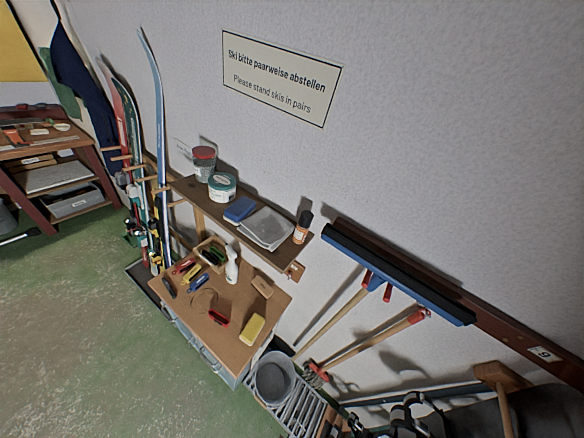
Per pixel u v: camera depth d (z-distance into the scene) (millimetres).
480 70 323
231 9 509
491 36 302
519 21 282
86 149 1753
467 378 642
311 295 941
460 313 439
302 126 552
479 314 488
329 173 573
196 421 1212
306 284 920
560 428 408
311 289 916
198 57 646
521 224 385
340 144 514
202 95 719
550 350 435
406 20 344
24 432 1057
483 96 335
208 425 1210
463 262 480
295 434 1255
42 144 1528
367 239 573
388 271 496
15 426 1065
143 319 1537
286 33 462
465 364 620
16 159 1820
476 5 296
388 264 494
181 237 1519
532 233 382
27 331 1349
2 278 1540
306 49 454
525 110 317
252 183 795
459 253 475
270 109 584
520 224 386
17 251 1705
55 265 1687
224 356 812
